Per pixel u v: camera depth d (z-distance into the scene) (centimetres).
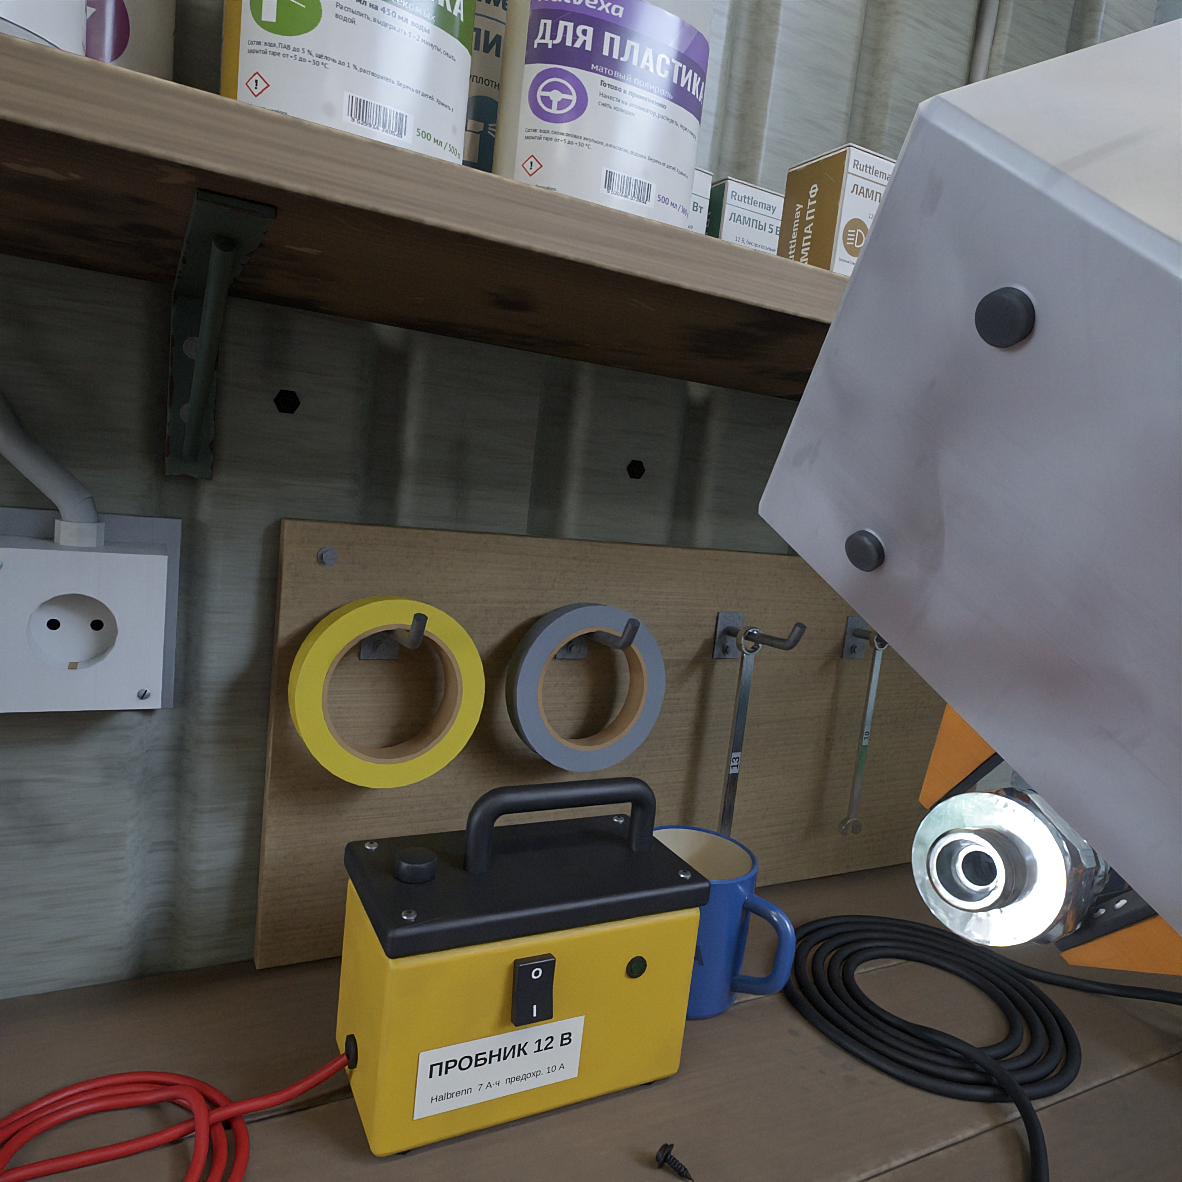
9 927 47.1
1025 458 9.6
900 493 11.3
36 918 47.7
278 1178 37.8
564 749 54.6
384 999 37.8
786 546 68.4
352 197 26.3
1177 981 63.5
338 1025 45.2
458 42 33.8
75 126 22.8
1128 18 76.0
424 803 55.4
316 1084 41.1
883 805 76.1
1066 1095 49.4
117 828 48.8
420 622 44.6
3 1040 44.1
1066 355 8.7
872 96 65.5
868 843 76.1
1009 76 9.1
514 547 55.2
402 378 52.9
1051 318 8.6
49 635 42.7
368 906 39.8
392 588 51.9
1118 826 10.8
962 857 15.2
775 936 63.4
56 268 43.0
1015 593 10.5
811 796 71.7
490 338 50.6
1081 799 11.1
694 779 65.5
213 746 50.5
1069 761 11.0
